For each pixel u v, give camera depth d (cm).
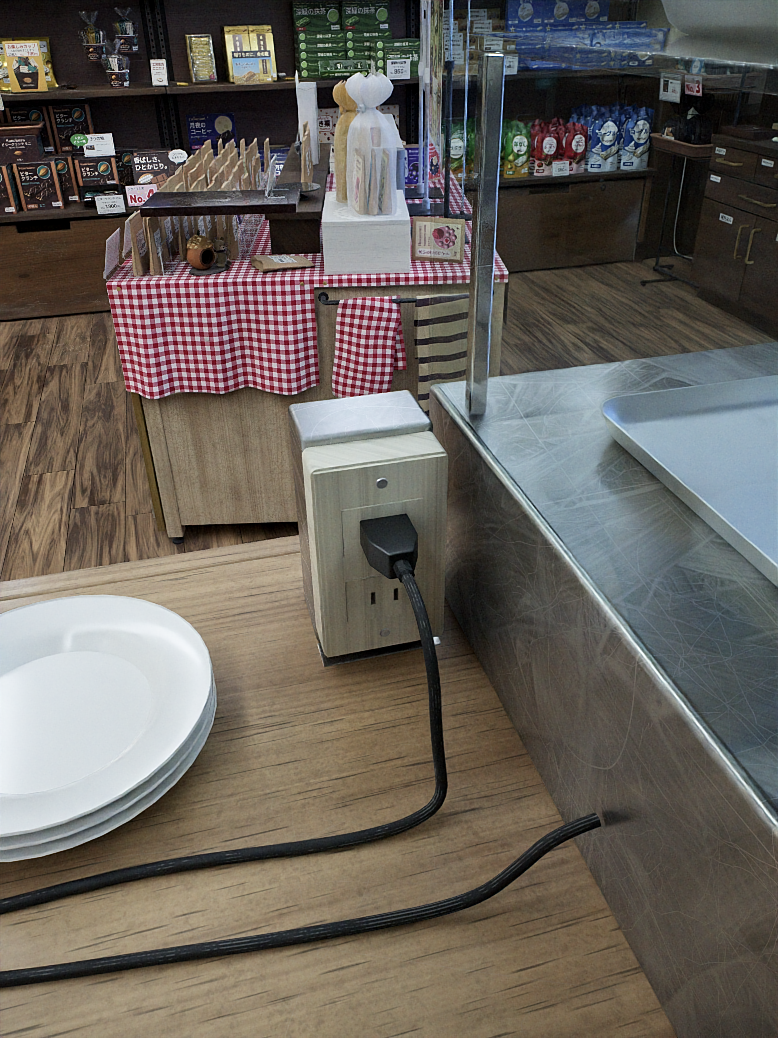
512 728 42.3
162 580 53.6
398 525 40.5
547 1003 30.8
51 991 31.5
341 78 366.9
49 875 35.7
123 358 187.0
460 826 37.4
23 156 345.1
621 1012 30.5
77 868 35.9
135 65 365.2
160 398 194.7
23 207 352.2
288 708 43.8
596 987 31.3
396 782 39.5
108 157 353.4
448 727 42.5
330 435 41.2
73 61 358.6
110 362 327.4
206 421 198.3
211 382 188.1
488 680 45.3
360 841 36.4
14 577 206.1
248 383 191.8
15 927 33.7
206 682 40.8
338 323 181.5
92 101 368.1
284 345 183.8
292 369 185.8
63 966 31.7
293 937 32.6
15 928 33.6
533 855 32.7
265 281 179.1
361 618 44.5
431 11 193.1
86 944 33.0
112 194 350.9
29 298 367.4
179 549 215.3
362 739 41.9
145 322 181.2
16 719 40.6
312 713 43.4
